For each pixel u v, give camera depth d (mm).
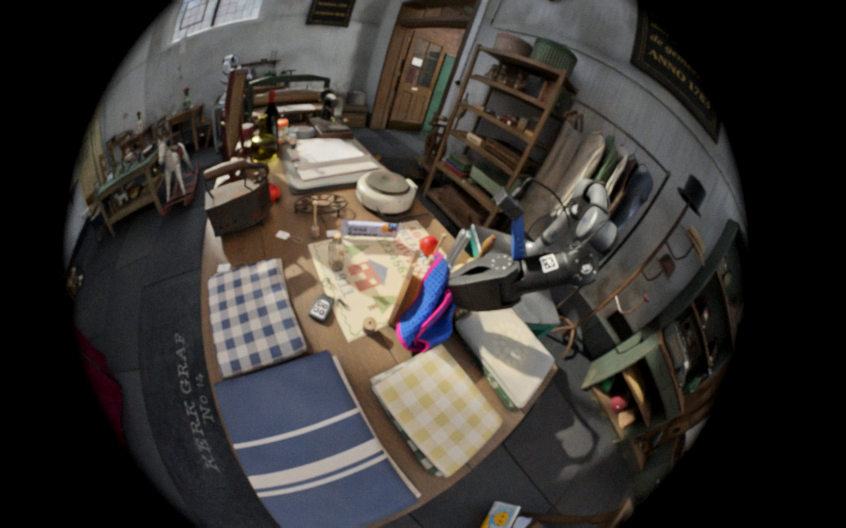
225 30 1085
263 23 1440
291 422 227
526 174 1498
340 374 336
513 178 1417
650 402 618
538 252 680
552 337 1465
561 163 1380
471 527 425
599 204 299
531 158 1534
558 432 890
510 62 1228
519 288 330
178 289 894
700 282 359
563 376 1220
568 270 289
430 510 528
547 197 1586
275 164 766
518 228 316
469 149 2139
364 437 245
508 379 382
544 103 1006
